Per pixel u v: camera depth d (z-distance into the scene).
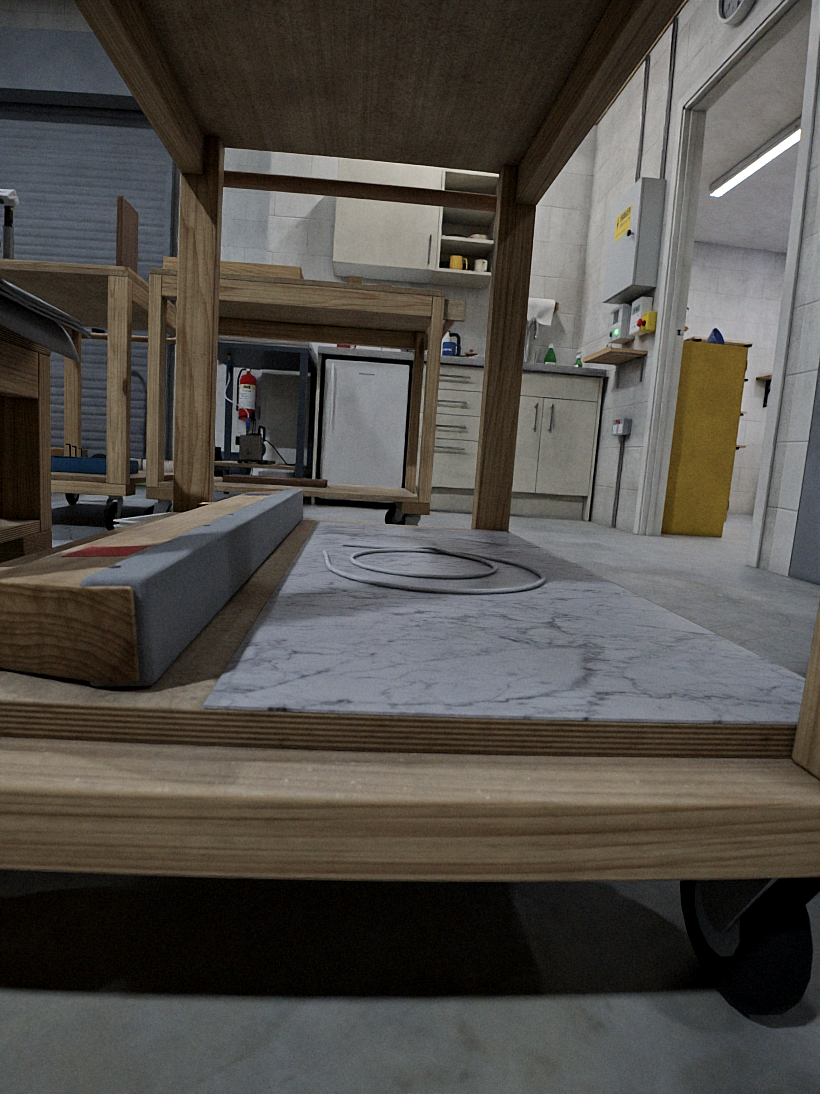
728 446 3.161
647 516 3.032
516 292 1.043
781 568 2.011
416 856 0.242
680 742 0.286
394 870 0.242
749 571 2.032
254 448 3.375
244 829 0.235
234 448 5.386
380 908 0.393
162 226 5.034
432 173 3.572
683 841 0.250
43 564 0.326
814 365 1.898
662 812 0.247
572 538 2.684
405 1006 0.320
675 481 3.170
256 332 2.377
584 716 0.281
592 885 0.427
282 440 4.042
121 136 4.919
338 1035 0.300
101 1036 0.288
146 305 2.013
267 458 4.052
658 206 2.934
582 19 0.657
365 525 1.023
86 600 0.269
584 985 0.340
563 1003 0.327
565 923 0.389
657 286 2.983
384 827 0.239
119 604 0.269
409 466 2.473
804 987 0.288
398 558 0.702
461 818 0.241
